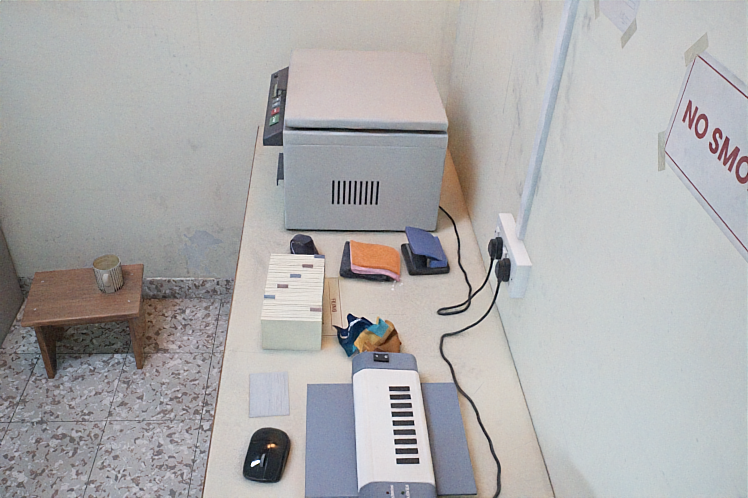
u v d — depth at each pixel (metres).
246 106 2.243
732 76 0.710
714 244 0.742
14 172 2.334
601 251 1.035
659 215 0.861
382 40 2.140
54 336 2.388
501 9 1.610
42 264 2.571
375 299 1.611
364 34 2.125
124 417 2.234
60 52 2.099
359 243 1.738
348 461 1.210
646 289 0.894
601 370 1.032
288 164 1.680
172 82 2.178
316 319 1.422
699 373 0.769
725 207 0.721
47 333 2.306
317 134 1.637
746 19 0.690
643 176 0.904
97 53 2.108
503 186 1.580
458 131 2.087
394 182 1.730
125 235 2.517
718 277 0.734
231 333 1.495
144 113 2.235
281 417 1.323
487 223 1.725
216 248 2.578
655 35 0.875
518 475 1.250
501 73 1.605
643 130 0.905
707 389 0.753
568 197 1.173
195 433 2.201
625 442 0.950
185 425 2.223
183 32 2.086
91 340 2.497
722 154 0.727
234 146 2.327
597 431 1.045
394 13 2.092
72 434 2.171
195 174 2.383
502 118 1.593
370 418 1.236
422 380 1.419
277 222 1.835
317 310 1.439
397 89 1.761
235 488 1.196
